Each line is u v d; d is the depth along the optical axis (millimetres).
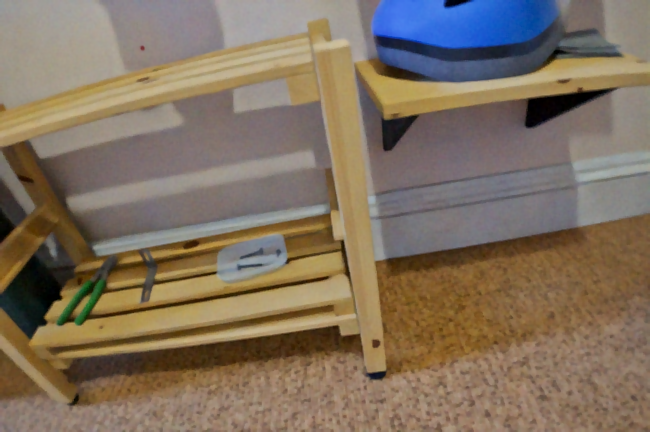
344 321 540
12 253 550
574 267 705
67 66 574
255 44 498
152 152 676
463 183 738
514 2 371
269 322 557
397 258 822
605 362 529
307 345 669
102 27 545
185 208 751
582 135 691
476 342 613
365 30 572
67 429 585
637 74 377
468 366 579
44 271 695
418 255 819
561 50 462
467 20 379
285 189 735
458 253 802
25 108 511
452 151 703
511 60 393
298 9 550
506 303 668
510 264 747
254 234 692
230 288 579
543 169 726
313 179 725
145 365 686
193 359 683
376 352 545
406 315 688
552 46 406
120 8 531
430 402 542
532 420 486
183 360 684
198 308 553
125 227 771
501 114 662
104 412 608
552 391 513
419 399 549
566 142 700
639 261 679
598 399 484
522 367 557
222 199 742
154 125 646
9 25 524
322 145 684
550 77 388
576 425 463
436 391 554
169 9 538
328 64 306
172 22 550
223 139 668
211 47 576
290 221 706
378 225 771
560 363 547
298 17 557
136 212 751
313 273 573
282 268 595
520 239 803
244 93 622
